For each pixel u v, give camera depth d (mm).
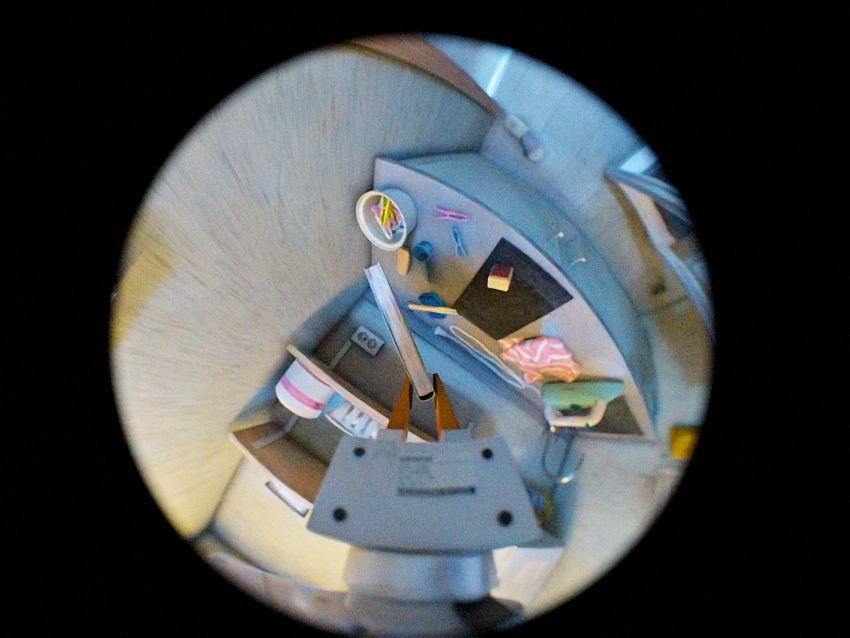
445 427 108
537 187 552
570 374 380
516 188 424
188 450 147
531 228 307
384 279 156
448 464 69
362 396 467
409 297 606
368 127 163
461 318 532
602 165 272
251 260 178
